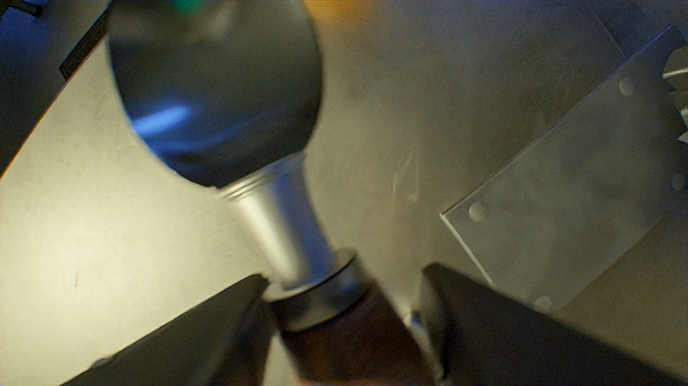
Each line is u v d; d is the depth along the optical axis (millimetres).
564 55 225
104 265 280
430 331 81
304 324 74
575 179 229
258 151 85
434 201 247
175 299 276
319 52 88
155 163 264
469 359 59
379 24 237
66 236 282
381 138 246
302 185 79
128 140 265
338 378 73
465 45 233
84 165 272
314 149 251
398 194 249
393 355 76
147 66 87
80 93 265
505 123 236
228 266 267
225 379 58
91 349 294
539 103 232
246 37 91
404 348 78
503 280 242
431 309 80
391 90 241
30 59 1215
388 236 253
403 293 256
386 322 78
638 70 214
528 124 234
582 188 229
